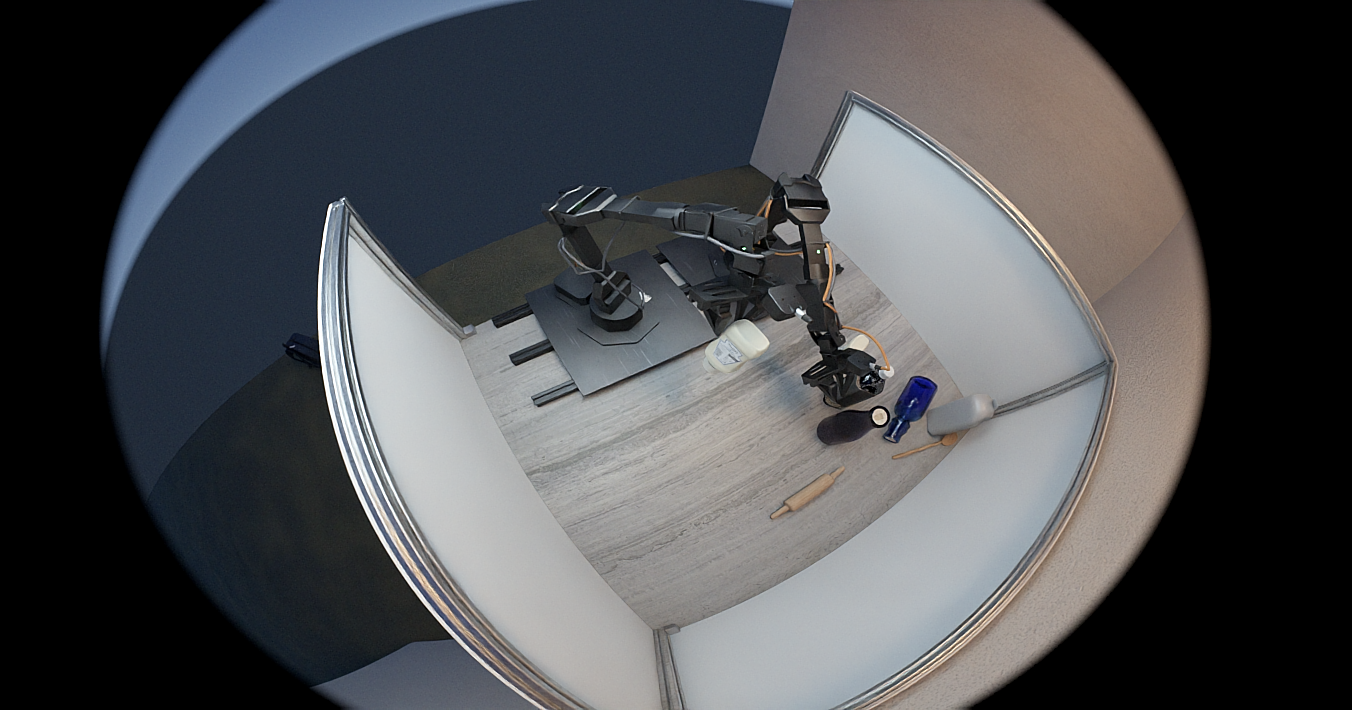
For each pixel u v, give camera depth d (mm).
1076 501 196
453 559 281
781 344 1006
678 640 533
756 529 756
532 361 954
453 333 918
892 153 762
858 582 485
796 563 702
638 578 685
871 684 139
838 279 1129
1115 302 589
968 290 780
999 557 256
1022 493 365
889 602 348
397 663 537
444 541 296
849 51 1269
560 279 976
